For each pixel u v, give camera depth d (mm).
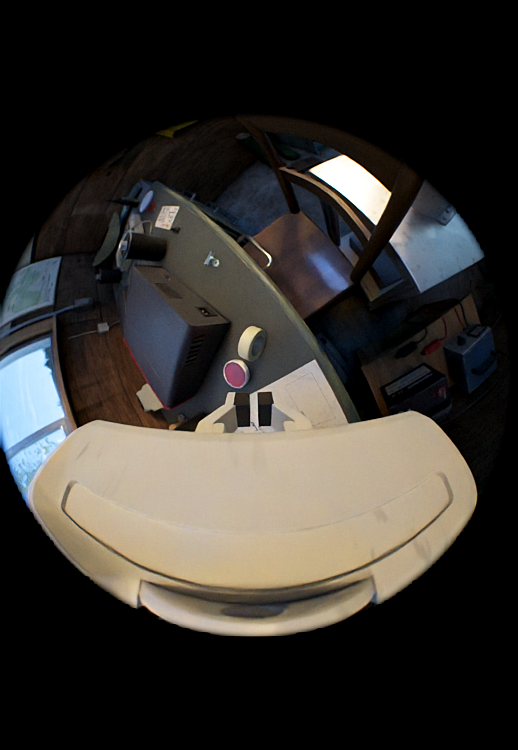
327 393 244
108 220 463
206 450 51
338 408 241
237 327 293
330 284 411
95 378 476
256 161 534
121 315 468
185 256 302
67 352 394
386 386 423
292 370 265
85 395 418
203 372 357
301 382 262
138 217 334
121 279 542
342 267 371
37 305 246
